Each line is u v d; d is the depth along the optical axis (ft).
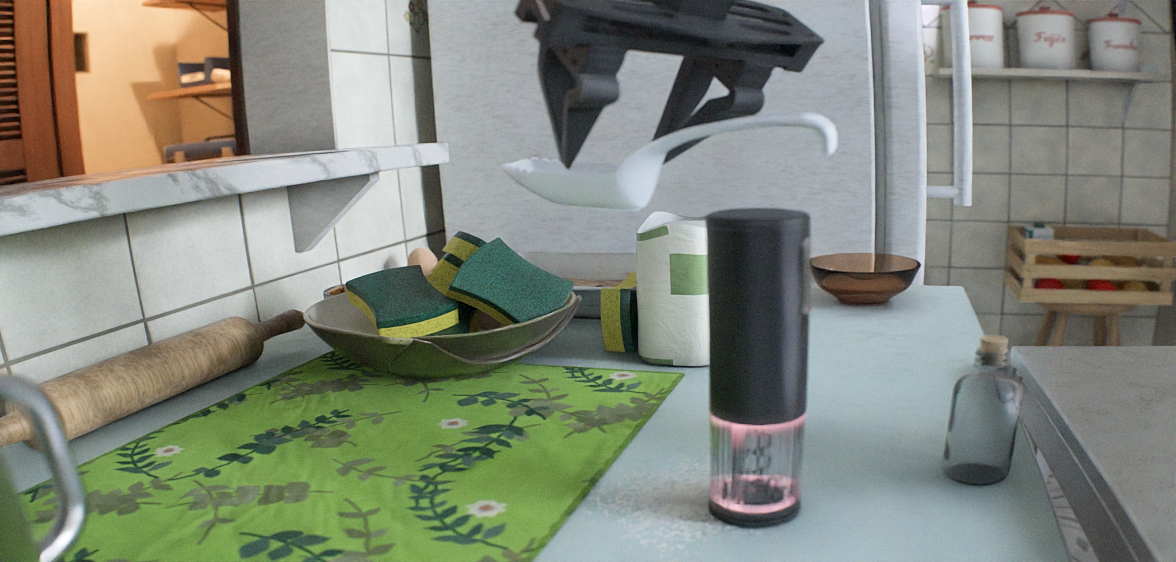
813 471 1.498
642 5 1.112
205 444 1.704
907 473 1.453
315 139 3.277
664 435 1.726
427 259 3.518
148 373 1.902
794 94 3.211
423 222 3.937
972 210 6.969
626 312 2.313
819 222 3.325
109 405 1.764
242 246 2.752
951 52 6.216
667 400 1.947
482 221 3.809
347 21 3.235
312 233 2.985
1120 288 6.015
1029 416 1.793
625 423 1.801
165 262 2.404
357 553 1.235
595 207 1.410
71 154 6.122
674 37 1.178
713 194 3.434
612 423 1.804
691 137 1.289
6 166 5.376
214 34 9.028
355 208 3.402
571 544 1.268
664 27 1.082
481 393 2.042
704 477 1.501
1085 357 1.860
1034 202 6.762
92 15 7.933
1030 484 1.347
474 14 3.538
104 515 1.327
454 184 3.803
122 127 8.620
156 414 1.905
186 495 1.435
